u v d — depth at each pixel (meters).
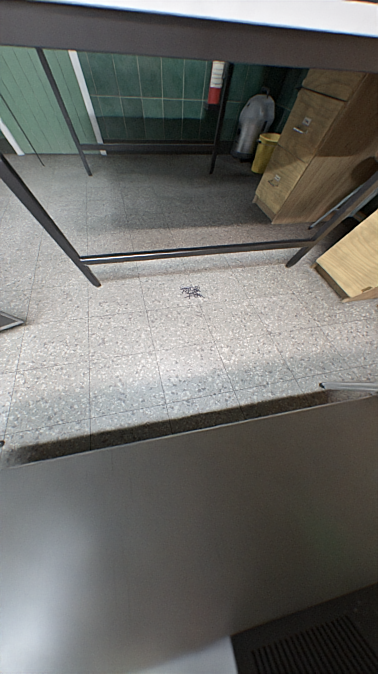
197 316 0.834
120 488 0.354
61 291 0.867
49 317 0.790
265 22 0.270
